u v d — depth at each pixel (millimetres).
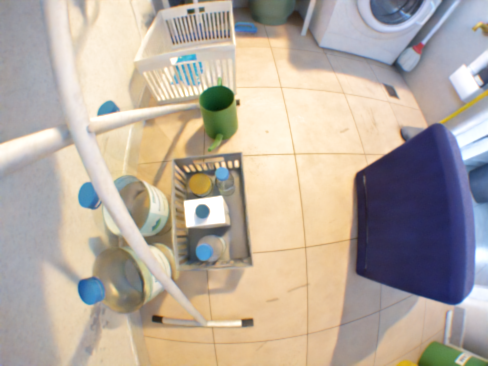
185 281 516
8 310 94
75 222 298
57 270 220
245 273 529
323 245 555
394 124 699
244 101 686
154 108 305
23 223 163
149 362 415
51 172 236
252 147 635
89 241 336
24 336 100
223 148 631
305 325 482
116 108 308
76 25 217
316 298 508
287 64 758
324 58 791
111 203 151
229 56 496
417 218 297
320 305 501
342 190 604
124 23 397
